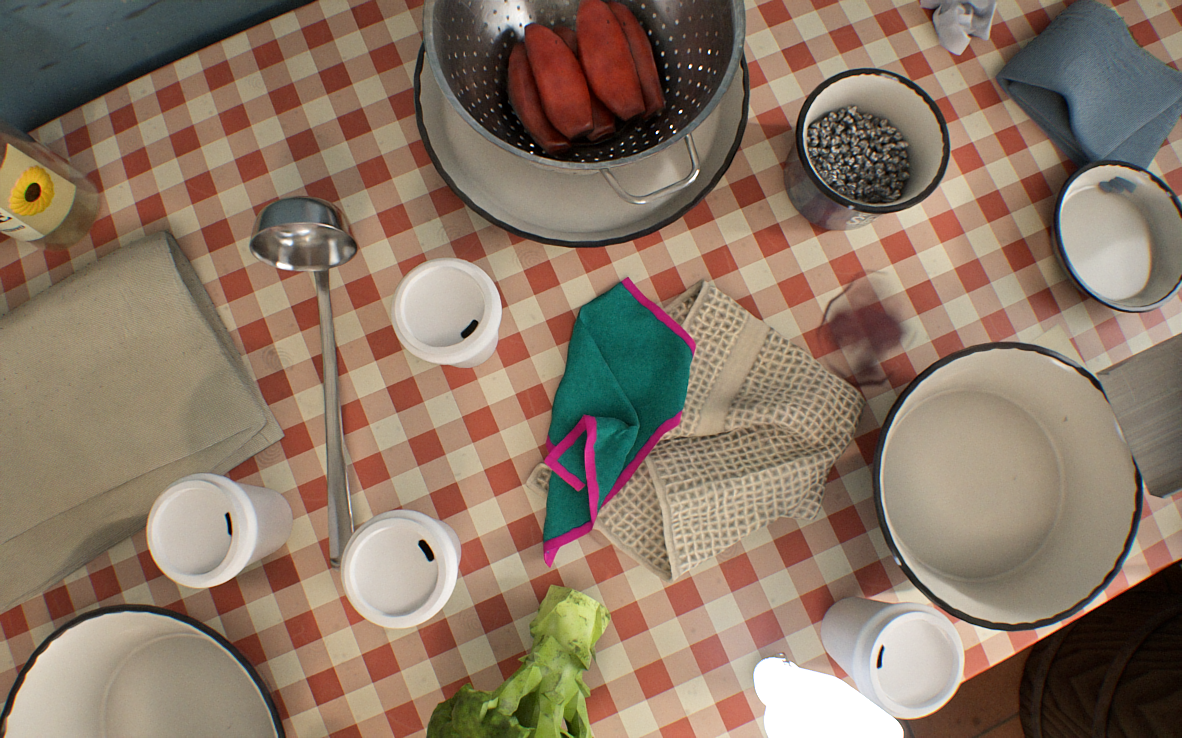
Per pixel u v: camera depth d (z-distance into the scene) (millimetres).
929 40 693
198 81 687
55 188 597
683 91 627
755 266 661
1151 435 544
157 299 618
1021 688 1336
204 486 519
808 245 664
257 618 617
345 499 610
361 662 612
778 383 629
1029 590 586
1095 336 652
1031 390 616
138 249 629
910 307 656
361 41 692
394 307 547
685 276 660
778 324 653
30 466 612
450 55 594
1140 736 1007
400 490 633
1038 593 578
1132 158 659
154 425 617
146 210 668
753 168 674
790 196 657
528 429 640
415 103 649
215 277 659
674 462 603
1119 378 552
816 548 626
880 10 697
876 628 510
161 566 514
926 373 574
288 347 650
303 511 630
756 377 637
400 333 544
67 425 618
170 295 621
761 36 693
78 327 608
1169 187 673
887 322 653
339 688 609
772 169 674
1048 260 662
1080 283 627
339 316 654
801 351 636
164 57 736
